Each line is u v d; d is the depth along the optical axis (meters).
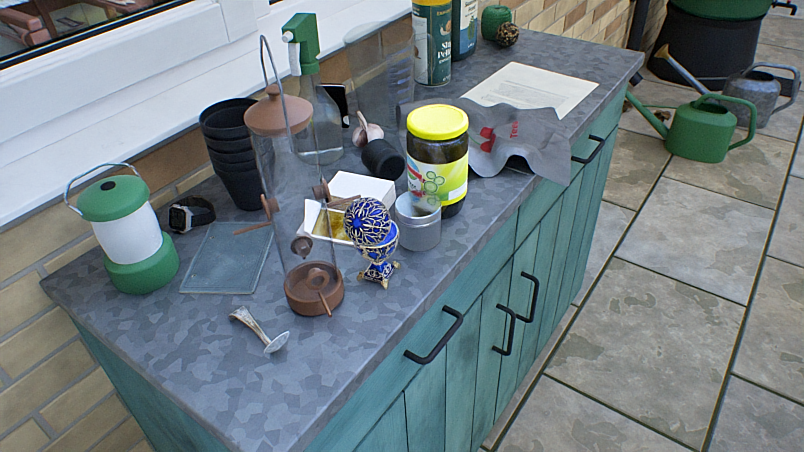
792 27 3.647
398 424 0.844
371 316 0.685
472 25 1.253
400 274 0.741
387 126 1.054
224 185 0.844
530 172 0.914
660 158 2.486
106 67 0.772
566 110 1.073
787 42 3.454
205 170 0.938
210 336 0.671
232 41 0.933
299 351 0.648
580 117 1.050
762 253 1.987
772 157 2.457
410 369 0.805
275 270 0.757
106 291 0.738
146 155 0.837
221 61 0.947
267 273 0.753
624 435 1.466
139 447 1.033
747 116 2.626
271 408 0.590
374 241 0.650
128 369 0.754
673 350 1.672
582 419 1.508
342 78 1.149
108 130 0.796
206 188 0.918
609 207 2.227
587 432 1.477
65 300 0.728
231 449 0.579
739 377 1.591
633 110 2.841
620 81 1.167
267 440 0.561
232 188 0.826
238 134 0.760
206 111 0.802
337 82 1.140
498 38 1.304
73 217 0.774
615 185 2.341
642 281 1.901
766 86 2.537
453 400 1.039
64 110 0.745
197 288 0.731
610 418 1.506
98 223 0.664
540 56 1.280
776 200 2.216
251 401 0.598
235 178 0.802
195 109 0.853
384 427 0.801
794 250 1.987
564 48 1.311
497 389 1.314
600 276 1.934
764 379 1.576
